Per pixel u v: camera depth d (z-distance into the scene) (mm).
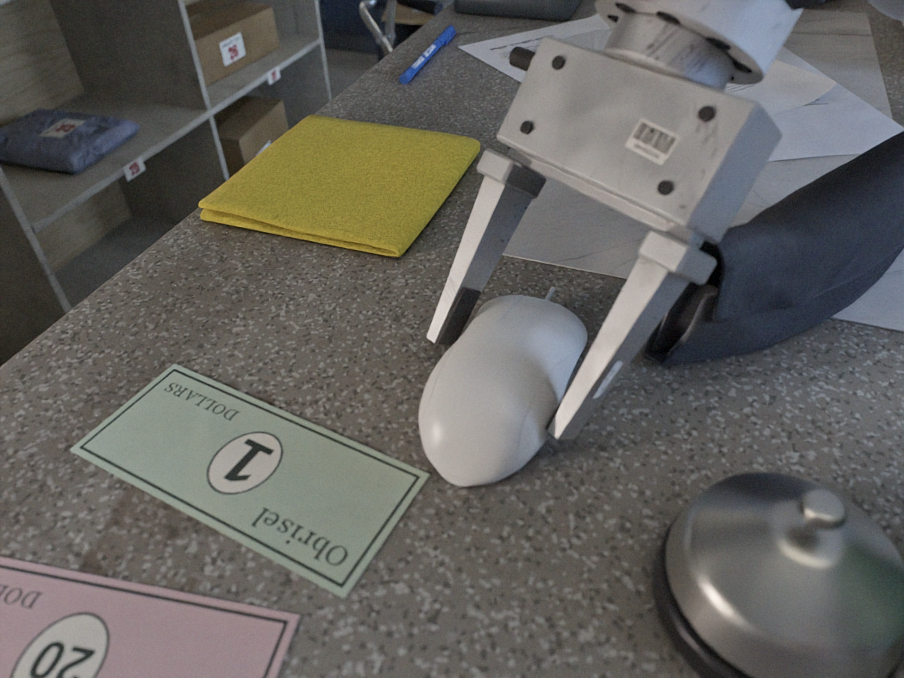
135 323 387
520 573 267
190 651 246
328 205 461
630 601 258
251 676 239
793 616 212
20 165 1509
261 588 265
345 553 275
